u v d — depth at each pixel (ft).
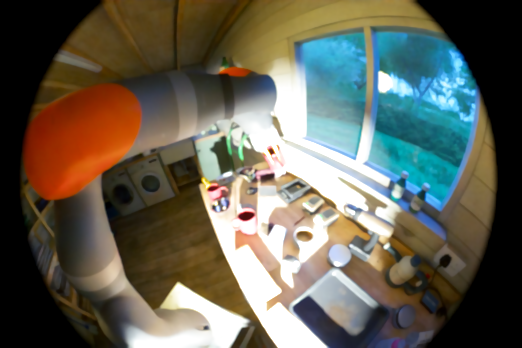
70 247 0.247
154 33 2.210
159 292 3.370
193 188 8.579
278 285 1.447
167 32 2.469
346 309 1.018
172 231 5.789
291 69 2.141
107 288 0.362
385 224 1.172
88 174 0.291
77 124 0.195
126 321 0.403
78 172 0.239
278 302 1.267
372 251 1.428
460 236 0.464
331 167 2.007
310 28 1.352
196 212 6.791
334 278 1.383
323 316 1.025
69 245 0.246
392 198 1.267
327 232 1.994
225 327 1.288
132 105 0.381
